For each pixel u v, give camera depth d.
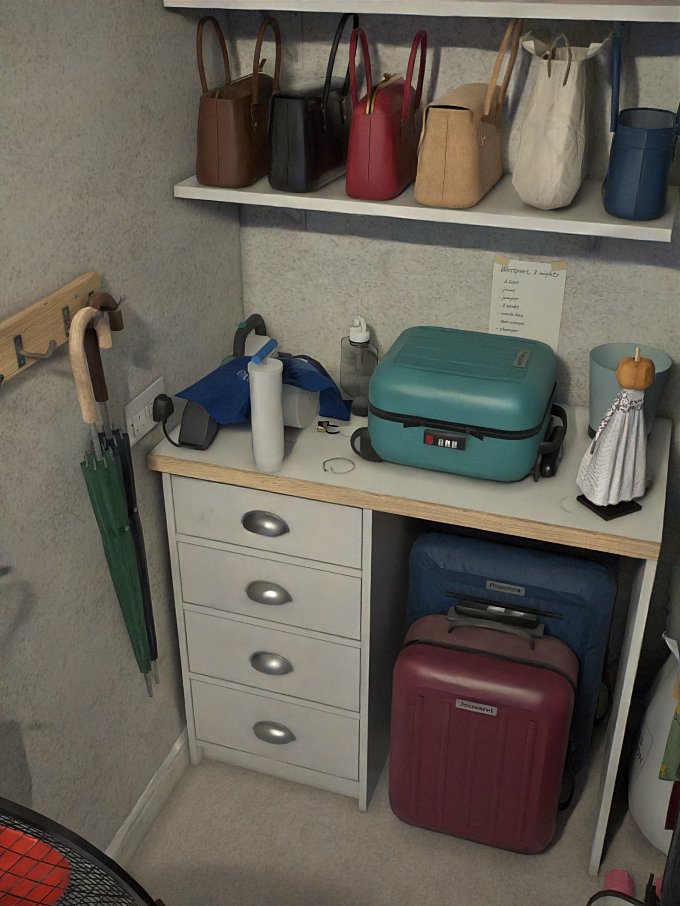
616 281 1.947
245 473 1.845
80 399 1.549
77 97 1.508
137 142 1.695
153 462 1.905
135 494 1.779
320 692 2.085
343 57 1.916
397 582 2.145
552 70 1.560
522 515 1.715
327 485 1.804
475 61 1.841
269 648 2.073
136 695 2.034
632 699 2.403
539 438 1.777
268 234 2.144
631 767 2.163
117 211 1.668
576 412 2.068
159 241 1.823
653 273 1.916
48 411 1.565
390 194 1.723
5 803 0.675
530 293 2.014
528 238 1.963
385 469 1.856
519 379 1.738
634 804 2.118
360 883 2.053
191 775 2.307
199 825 2.181
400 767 2.042
